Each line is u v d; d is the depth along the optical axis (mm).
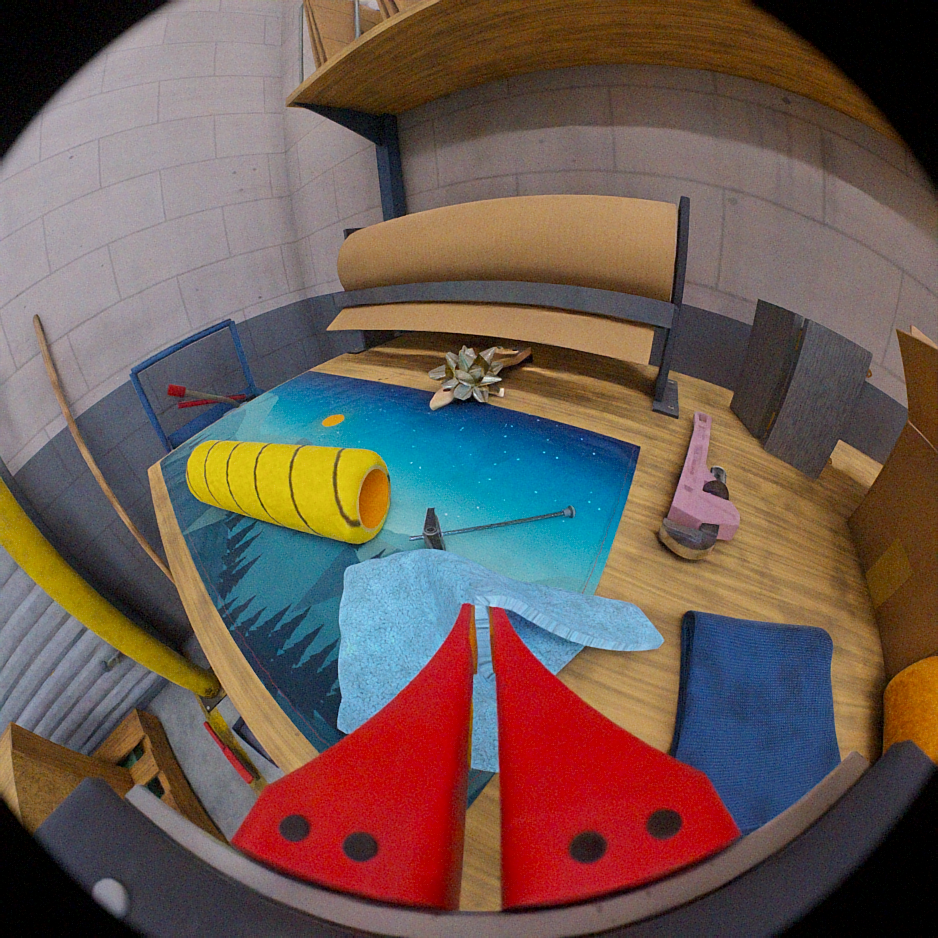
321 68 164
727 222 269
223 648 159
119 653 523
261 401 510
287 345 1021
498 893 52
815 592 134
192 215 484
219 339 781
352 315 531
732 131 139
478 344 634
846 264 142
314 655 162
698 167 232
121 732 391
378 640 159
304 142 534
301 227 791
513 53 170
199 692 664
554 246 305
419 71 224
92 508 513
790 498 219
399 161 487
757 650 115
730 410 375
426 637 156
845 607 109
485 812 91
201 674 695
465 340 667
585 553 212
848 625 97
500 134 366
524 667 57
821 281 201
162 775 353
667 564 194
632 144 268
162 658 550
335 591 201
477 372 371
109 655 498
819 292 215
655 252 242
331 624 180
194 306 654
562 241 296
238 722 651
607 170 331
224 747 548
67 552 418
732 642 124
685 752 89
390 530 244
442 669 60
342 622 166
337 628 178
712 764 77
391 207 555
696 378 475
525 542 225
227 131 371
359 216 664
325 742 119
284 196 701
